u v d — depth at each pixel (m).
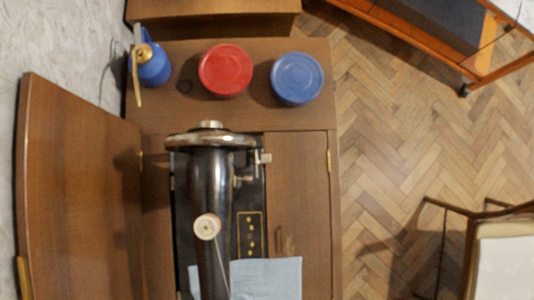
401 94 1.633
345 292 1.511
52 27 0.450
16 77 0.365
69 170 0.452
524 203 0.894
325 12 1.658
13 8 0.340
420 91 1.642
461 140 1.628
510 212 0.957
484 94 1.667
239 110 0.785
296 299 0.744
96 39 0.631
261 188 0.769
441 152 1.613
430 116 1.630
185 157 0.766
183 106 0.779
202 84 0.787
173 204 0.983
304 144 0.785
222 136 0.506
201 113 0.779
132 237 0.673
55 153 0.417
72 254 0.436
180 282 0.734
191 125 0.775
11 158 0.357
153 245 0.740
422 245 1.556
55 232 0.400
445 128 1.629
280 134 0.784
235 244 0.752
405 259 1.544
